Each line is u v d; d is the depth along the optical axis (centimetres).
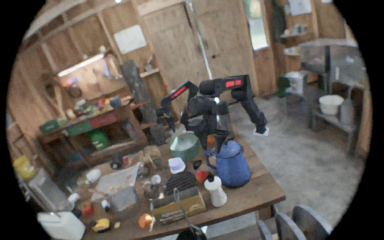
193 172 89.0
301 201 120.4
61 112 284.4
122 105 232.6
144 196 83.9
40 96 274.5
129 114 241.4
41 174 183.4
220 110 95.2
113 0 228.6
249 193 66.7
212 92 57.6
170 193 80.6
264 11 254.0
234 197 67.4
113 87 282.5
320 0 169.8
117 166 113.7
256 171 75.8
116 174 109.0
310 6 182.1
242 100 79.8
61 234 64.0
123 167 115.0
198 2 250.5
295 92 201.2
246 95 74.1
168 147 120.2
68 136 246.5
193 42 275.0
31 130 246.2
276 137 200.4
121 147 270.6
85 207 81.2
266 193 63.9
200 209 64.4
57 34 243.5
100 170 120.8
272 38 281.2
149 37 256.5
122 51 268.8
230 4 253.2
